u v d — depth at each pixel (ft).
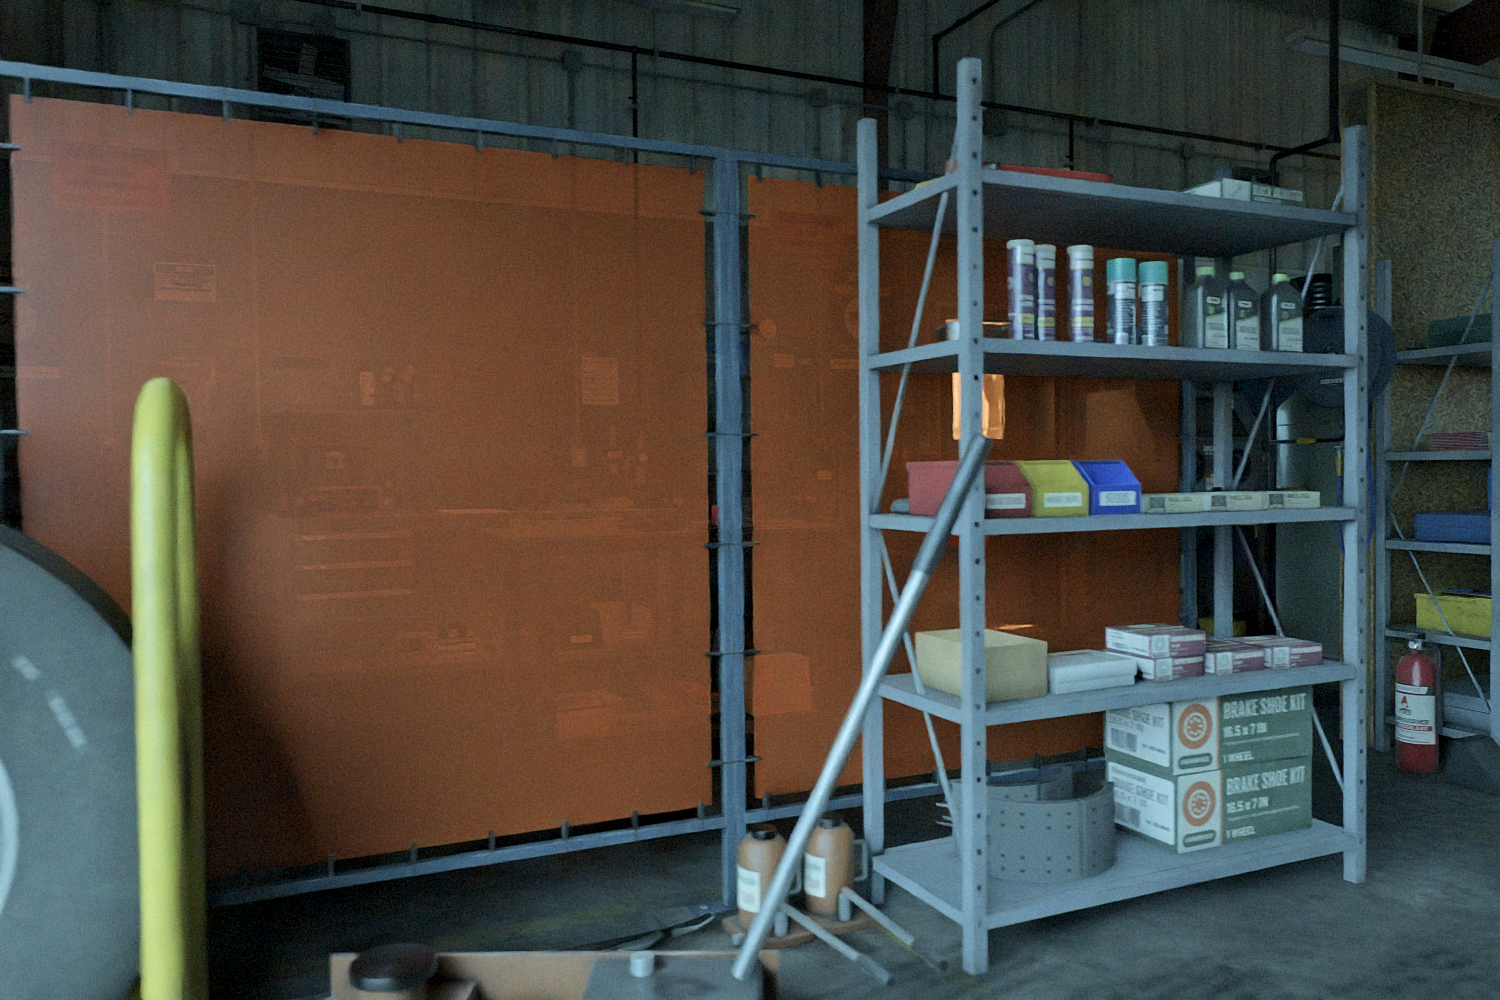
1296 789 9.242
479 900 8.937
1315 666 9.076
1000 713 7.576
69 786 5.453
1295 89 26.083
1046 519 7.710
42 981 5.416
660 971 6.628
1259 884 9.090
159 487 5.184
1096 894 7.955
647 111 19.442
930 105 21.897
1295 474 15.069
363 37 17.501
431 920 8.548
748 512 20.349
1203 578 24.447
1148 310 8.613
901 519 8.241
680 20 19.695
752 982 6.472
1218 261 10.246
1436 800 11.301
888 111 21.501
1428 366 13.622
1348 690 9.114
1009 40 22.658
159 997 5.183
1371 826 10.512
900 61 21.562
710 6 17.051
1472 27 26.104
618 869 9.596
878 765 8.756
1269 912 8.520
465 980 6.827
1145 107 24.177
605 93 19.133
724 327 8.613
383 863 9.815
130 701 5.603
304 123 16.774
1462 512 12.943
